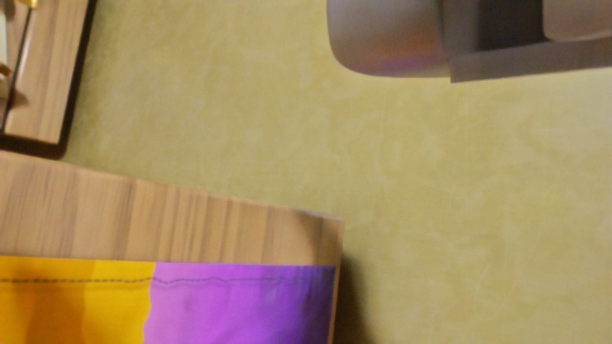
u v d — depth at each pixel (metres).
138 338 0.161
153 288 0.167
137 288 0.161
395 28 0.060
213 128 0.409
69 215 0.141
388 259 0.289
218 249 0.195
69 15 0.530
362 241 0.302
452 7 0.054
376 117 0.315
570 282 0.231
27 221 0.131
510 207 0.254
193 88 0.437
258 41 0.398
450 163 0.279
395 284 0.284
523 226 0.249
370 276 0.294
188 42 0.456
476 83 0.279
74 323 0.142
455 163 0.277
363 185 0.310
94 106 0.537
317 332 0.261
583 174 0.237
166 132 0.447
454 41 0.054
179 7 0.477
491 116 0.270
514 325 0.242
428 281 0.272
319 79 0.350
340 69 0.341
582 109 0.243
